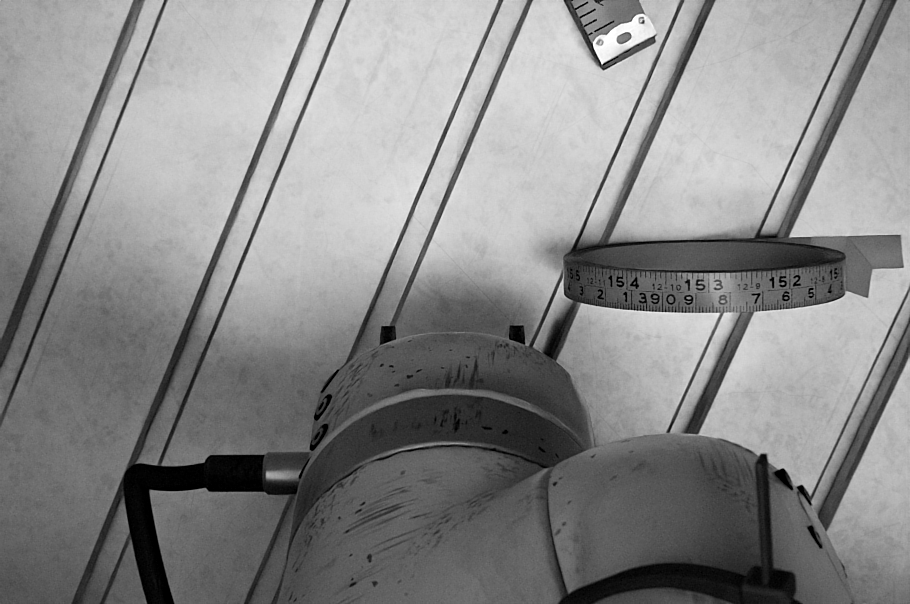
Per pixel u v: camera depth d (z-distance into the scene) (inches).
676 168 21.06
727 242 20.85
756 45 20.83
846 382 21.51
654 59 20.85
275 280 21.25
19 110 20.88
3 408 21.96
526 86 20.89
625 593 9.35
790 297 17.91
